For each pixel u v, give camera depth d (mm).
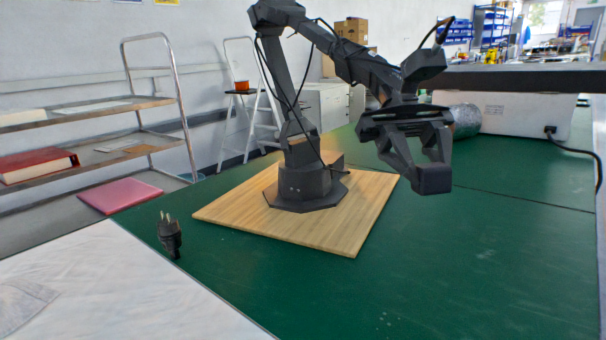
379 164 985
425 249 568
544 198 715
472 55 7841
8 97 1990
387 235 617
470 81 1171
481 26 10376
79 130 2317
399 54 6126
